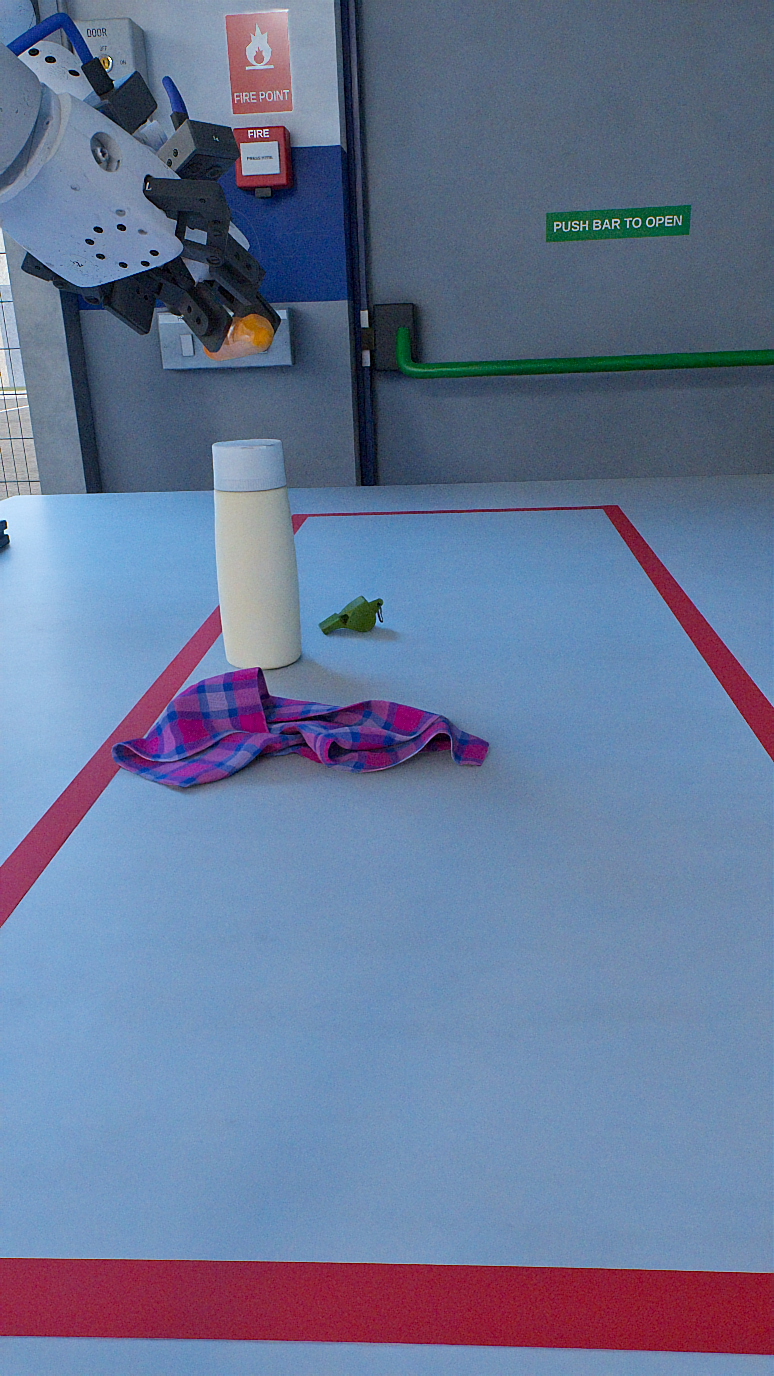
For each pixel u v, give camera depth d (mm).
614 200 1902
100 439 1977
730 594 933
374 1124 332
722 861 481
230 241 662
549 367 1885
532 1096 341
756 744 609
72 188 590
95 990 405
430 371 1905
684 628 838
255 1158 320
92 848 517
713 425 2017
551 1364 254
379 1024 379
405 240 1953
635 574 1019
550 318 1977
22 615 959
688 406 2010
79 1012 392
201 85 1764
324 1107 340
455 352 2012
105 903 467
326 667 778
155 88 1771
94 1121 338
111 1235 295
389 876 479
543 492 1522
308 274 1848
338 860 496
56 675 785
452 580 1025
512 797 554
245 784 583
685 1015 377
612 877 471
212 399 1935
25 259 690
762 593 932
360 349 1979
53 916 458
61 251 646
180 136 736
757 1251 283
